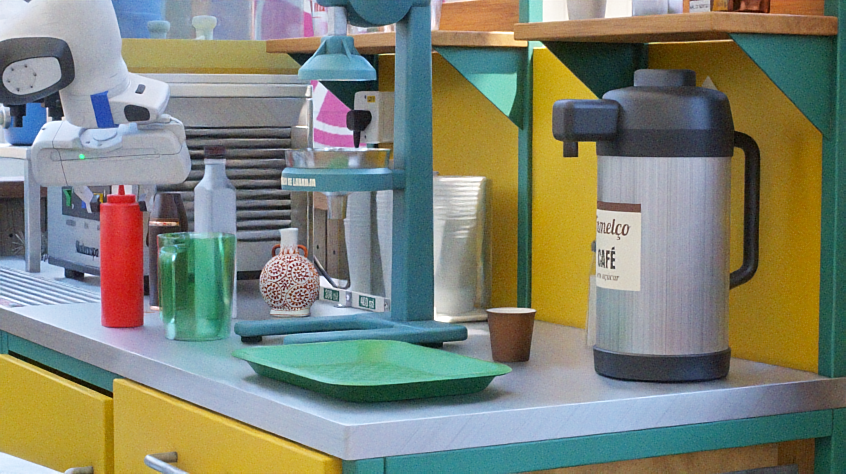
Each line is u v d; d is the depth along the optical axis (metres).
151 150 2.289
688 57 2.150
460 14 2.599
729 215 1.939
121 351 2.152
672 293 1.897
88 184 2.325
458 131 2.614
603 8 2.118
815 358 1.974
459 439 1.712
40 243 3.103
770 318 2.037
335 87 2.795
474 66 2.408
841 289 1.939
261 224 2.807
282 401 1.781
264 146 2.805
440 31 2.368
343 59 2.149
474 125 2.575
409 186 2.220
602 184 1.939
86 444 2.250
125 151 2.294
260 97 2.793
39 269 3.103
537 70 2.431
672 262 1.894
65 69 2.180
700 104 1.892
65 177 2.323
